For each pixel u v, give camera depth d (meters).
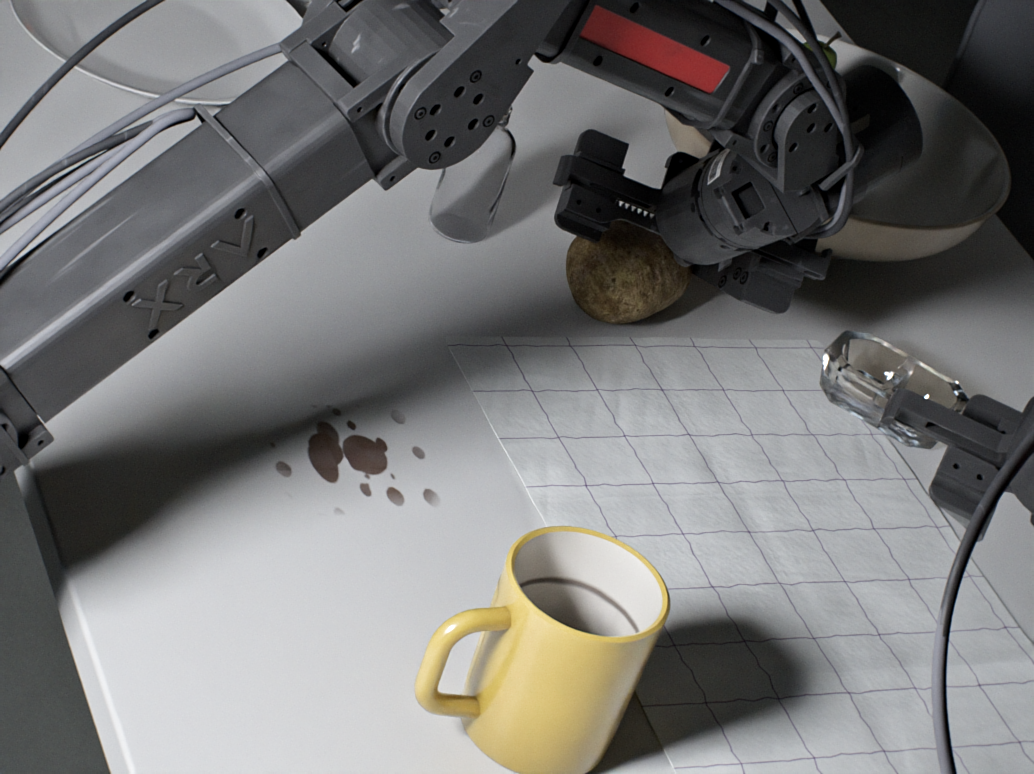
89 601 1.239
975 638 1.413
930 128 1.765
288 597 1.282
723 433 1.501
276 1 1.732
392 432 1.415
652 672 1.312
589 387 1.502
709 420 1.508
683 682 1.311
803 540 1.439
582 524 1.395
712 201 1.394
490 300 1.548
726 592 1.383
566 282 1.588
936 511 1.498
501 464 1.420
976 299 1.714
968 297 1.713
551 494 1.408
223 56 1.679
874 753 1.310
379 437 1.408
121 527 1.289
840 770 1.293
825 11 2.008
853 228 1.593
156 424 1.363
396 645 1.276
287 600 1.280
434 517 1.366
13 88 1.588
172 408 1.377
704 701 1.306
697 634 1.348
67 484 1.304
